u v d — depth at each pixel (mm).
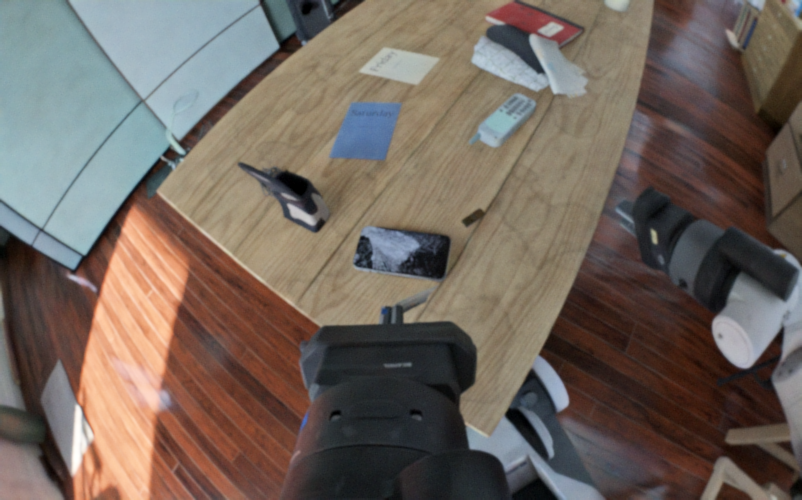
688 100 1446
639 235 376
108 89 1322
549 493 371
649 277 1112
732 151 1262
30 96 914
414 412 137
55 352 1420
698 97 1448
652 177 1282
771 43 997
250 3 1733
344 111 634
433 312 445
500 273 452
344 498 93
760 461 664
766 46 1085
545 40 588
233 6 1653
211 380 1223
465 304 443
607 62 604
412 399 142
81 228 1540
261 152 626
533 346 405
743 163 1220
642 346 1018
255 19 1840
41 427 1181
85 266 1637
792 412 147
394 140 580
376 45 725
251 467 1060
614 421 937
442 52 675
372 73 673
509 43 584
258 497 1009
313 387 179
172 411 1187
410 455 112
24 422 1053
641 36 642
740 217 1115
